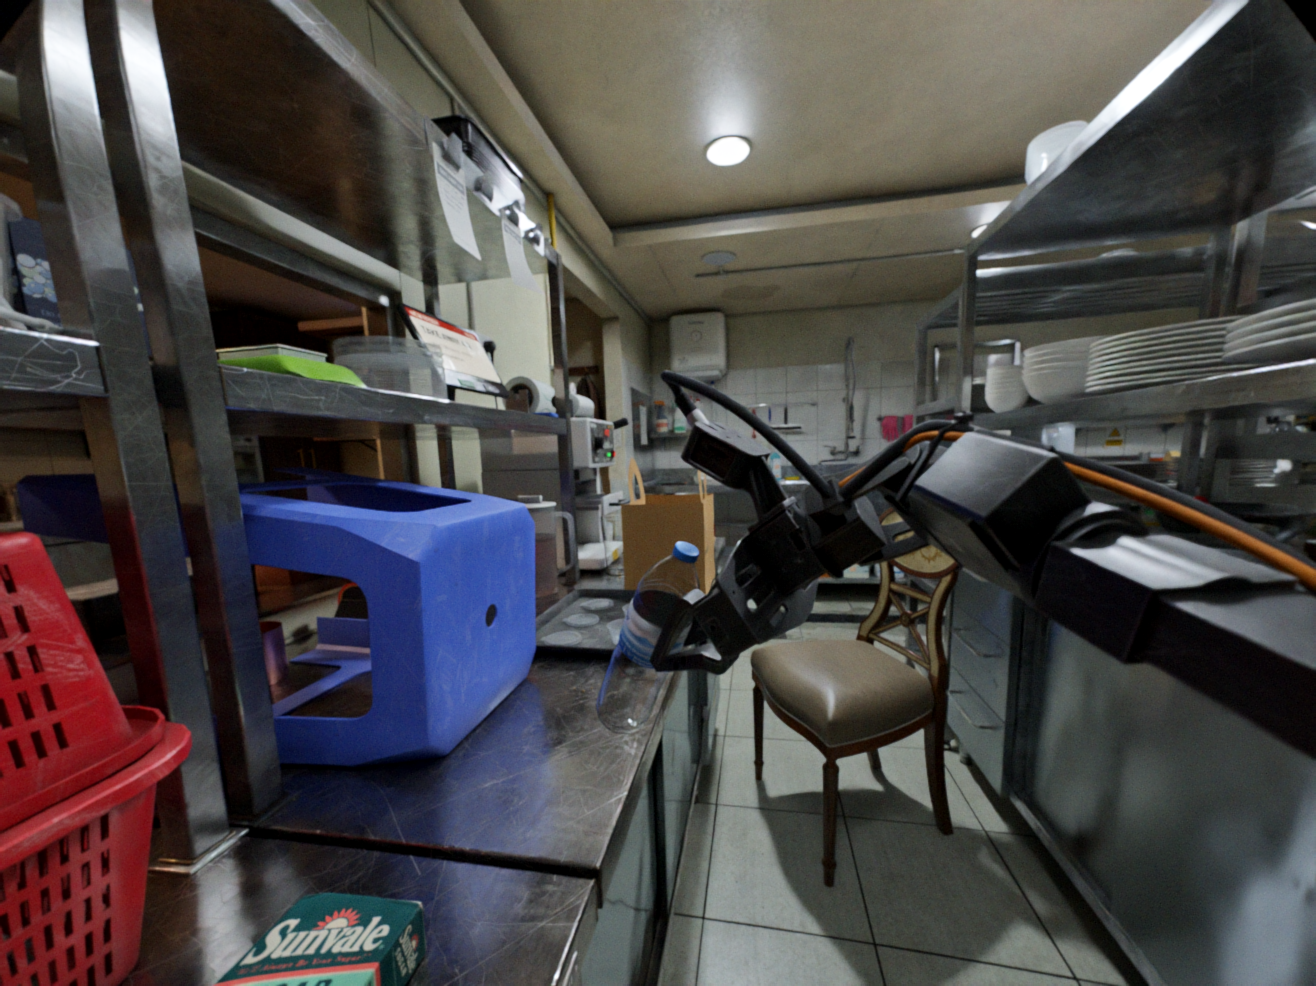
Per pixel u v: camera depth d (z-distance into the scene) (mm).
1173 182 1144
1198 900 817
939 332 3791
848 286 3419
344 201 867
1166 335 893
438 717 539
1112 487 197
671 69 1632
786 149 2080
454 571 553
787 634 3047
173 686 407
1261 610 133
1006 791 1383
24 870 274
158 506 397
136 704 719
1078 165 1048
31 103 346
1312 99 873
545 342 2132
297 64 577
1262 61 784
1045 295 1737
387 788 509
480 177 851
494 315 1716
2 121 625
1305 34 712
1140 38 1612
